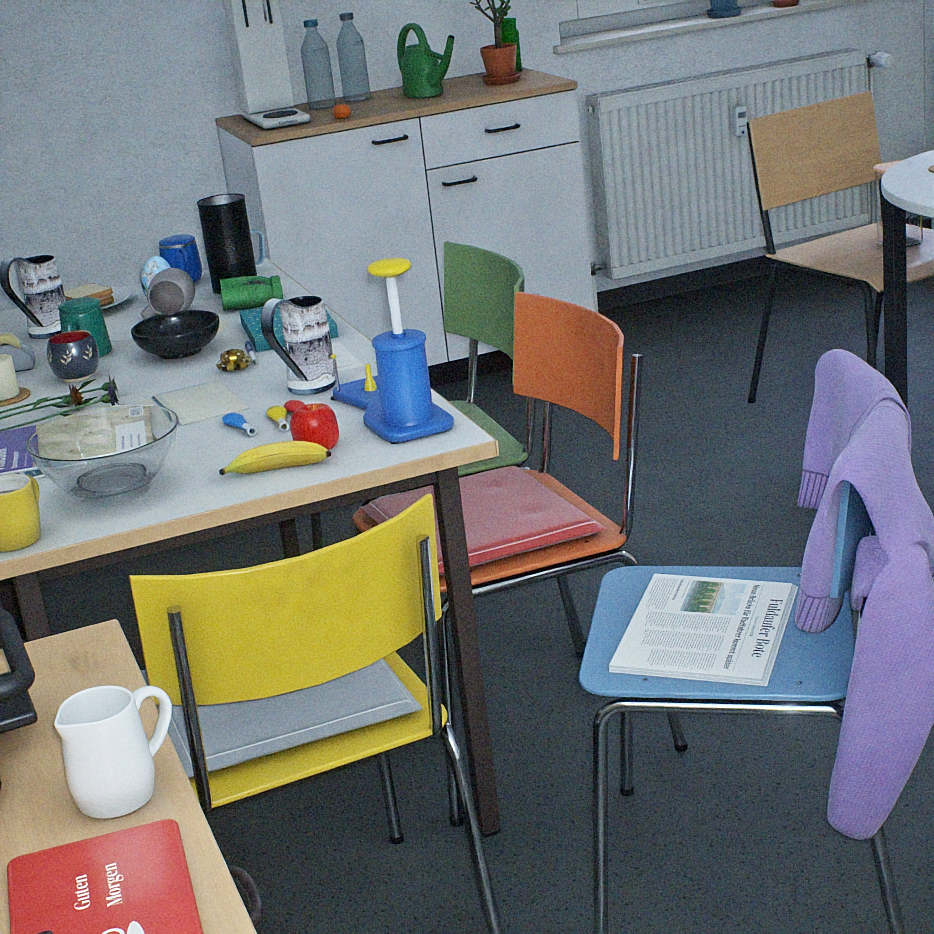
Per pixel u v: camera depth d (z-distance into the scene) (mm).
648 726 3112
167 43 4805
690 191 5436
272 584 2095
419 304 4886
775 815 2804
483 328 3466
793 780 2895
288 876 2794
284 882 2780
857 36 5641
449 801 2867
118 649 1712
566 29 5389
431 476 2583
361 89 5061
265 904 2729
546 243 4976
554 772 3001
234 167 4828
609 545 2836
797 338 5109
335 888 2749
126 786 1405
